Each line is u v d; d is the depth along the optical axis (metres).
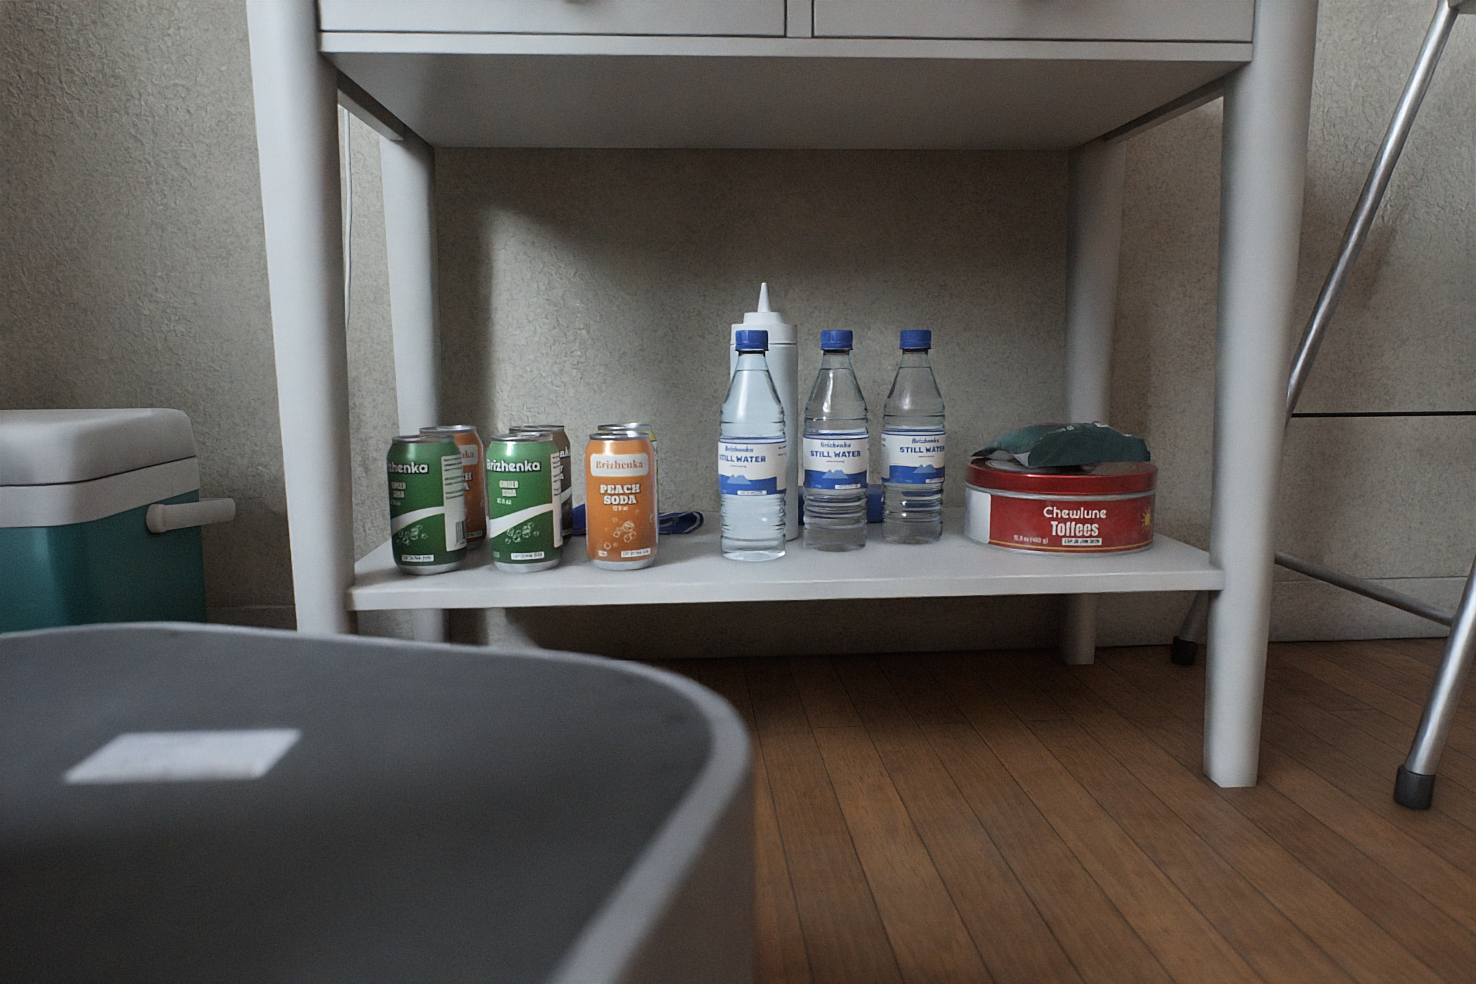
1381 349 1.306
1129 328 1.280
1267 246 0.836
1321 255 1.281
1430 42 1.109
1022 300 1.265
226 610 1.250
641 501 0.900
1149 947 0.673
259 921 0.252
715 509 1.282
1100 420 1.209
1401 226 1.282
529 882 0.269
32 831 0.300
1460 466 1.339
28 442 0.844
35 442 0.845
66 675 0.443
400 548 0.892
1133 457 0.955
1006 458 1.060
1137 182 1.251
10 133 1.157
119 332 1.200
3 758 0.354
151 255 1.188
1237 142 0.843
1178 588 0.890
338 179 0.818
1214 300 1.281
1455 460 1.338
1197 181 1.256
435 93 0.899
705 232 1.226
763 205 1.226
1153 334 1.283
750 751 0.362
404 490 0.880
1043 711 1.105
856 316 1.255
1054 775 0.942
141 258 1.188
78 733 0.376
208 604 1.259
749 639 1.301
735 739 0.367
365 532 1.258
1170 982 0.636
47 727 0.382
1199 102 0.956
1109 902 0.727
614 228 1.218
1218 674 0.910
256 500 1.242
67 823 0.305
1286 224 0.834
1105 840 0.818
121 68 1.154
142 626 0.524
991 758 0.981
